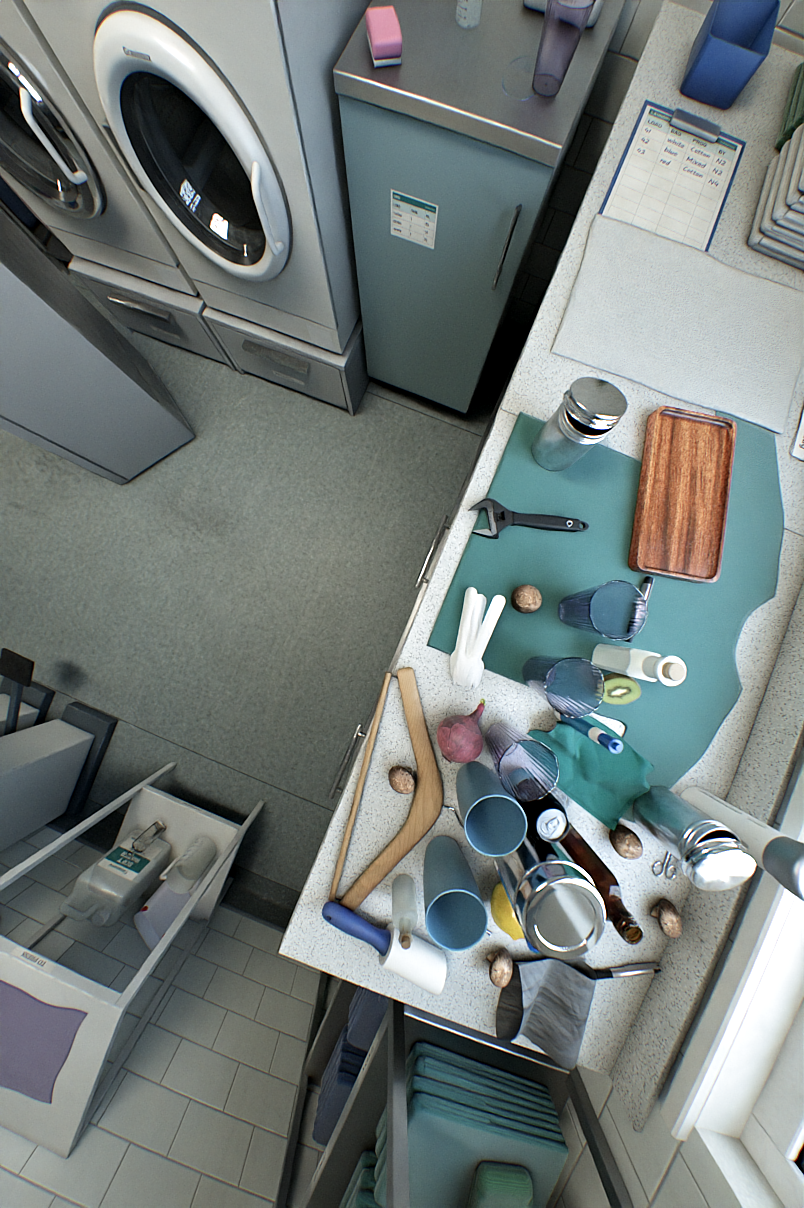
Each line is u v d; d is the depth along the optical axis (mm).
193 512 1415
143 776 1372
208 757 1375
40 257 912
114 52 505
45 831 1235
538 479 505
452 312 923
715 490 492
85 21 502
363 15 584
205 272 977
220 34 474
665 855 486
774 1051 373
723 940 423
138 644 1393
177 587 1403
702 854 376
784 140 517
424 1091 462
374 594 1402
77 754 1266
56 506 1416
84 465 1217
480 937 371
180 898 1123
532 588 466
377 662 1391
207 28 471
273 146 602
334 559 1408
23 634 1395
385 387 1437
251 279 892
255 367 1343
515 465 505
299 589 1403
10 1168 560
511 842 385
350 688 1387
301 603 1400
